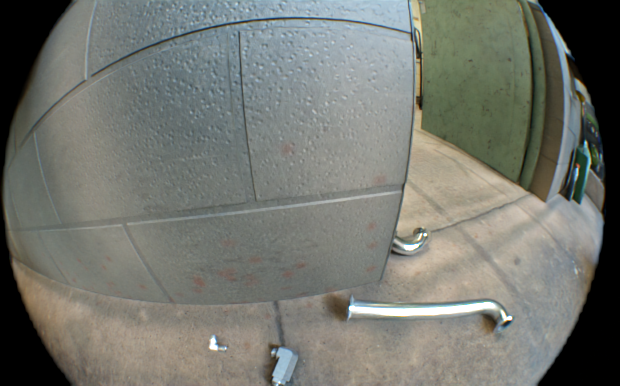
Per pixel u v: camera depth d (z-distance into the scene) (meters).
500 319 0.204
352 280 0.356
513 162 0.668
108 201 0.209
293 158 0.235
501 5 0.327
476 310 0.246
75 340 0.149
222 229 0.261
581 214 0.338
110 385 0.115
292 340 0.284
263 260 0.297
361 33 0.178
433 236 0.471
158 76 0.162
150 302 0.318
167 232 0.249
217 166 0.223
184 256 0.272
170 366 0.210
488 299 0.250
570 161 0.506
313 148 0.234
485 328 0.224
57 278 0.249
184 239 0.258
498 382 0.111
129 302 0.303
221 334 0.285
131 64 0.144
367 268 0.347
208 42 0.159
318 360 0.250
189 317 0.306
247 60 0.177
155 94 0.170
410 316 0.273
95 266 0.254
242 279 0.310
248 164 0.232
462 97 0.945
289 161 0.236
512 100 0.580
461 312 0.253
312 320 0.317
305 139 0.227
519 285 0.268
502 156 0.740
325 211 0.274
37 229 0.178
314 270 0.324
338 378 0.220
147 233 0.244
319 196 0.266
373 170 0.259
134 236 0.242
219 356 0.248
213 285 0.309
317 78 0.198
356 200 0.274
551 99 0.353
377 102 0.219
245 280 0.312
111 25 0.106
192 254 0.272
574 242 0.253
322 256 0.312
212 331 0.288
